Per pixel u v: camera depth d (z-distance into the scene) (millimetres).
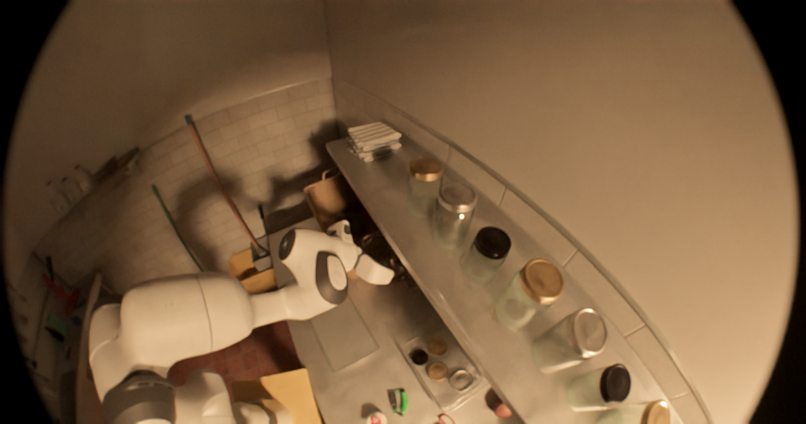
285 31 928
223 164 1237
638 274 239
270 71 1048
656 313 209
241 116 1123
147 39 466
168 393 130
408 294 933
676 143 140
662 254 195
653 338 210
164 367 146
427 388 629
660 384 181
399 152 739
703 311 124
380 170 667
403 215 540
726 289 89
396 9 494
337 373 707
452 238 486
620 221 255
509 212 482
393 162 696
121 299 157
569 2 172
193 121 950
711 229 114
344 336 806
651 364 208
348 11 727
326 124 1481
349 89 1070
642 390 212
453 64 441
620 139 216
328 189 1114
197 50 712
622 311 273
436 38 440
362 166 683
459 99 480
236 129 1154
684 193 147
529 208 425
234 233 1603
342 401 637
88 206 634
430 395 613
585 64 211
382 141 674
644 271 228
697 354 121
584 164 286
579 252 343
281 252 426
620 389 174
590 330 225
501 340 338
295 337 790
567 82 252
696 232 137
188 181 1140
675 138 139
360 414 609
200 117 966
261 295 394
